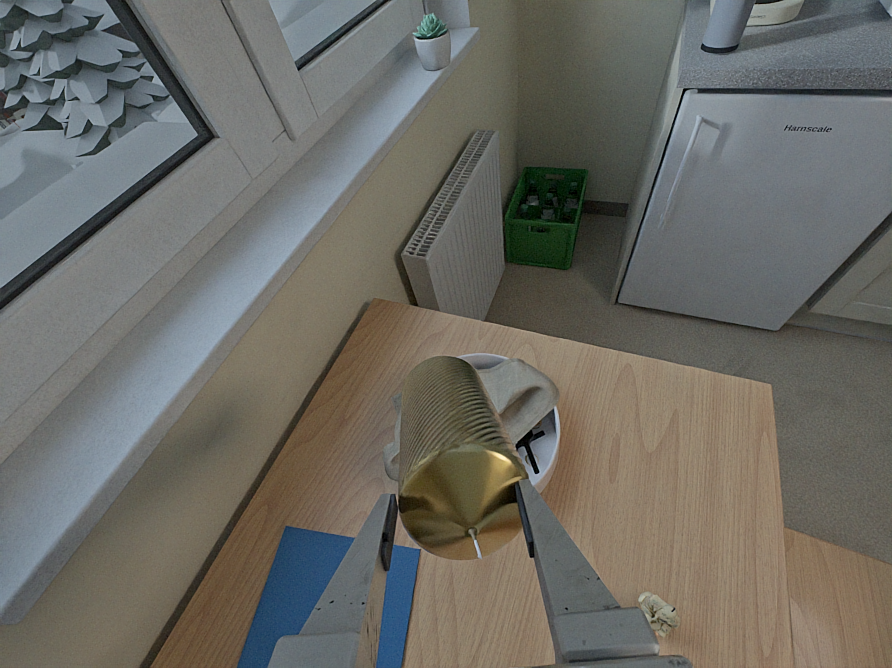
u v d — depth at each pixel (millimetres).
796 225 1033
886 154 838
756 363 1333
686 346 1416
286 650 111
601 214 1912
